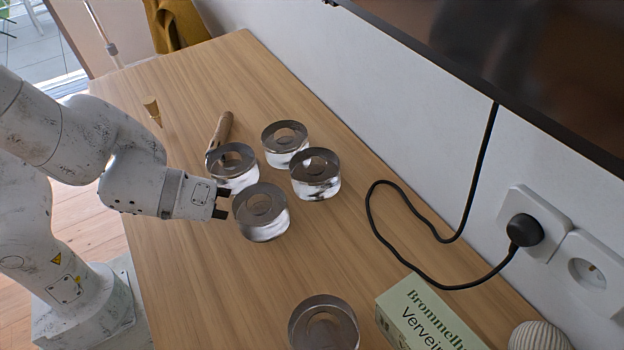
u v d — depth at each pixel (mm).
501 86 319
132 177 543
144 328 703
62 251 594
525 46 284
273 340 521
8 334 1443
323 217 652
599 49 240
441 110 520
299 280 577
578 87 262
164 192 555
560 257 428
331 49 732
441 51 364
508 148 443
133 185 540
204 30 1362
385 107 646
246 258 612
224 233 650
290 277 582
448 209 607
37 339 631
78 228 1761
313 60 829
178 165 776
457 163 538
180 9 1273
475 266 565
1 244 518
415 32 385
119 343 688
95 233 1731
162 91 968
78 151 471
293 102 882
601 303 405
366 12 446
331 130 803
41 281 577
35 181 604
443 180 586
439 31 355
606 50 237
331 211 659
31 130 431
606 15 229
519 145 427
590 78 253
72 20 2301
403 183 686
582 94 262
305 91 907
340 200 674
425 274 559
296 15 809
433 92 519
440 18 347
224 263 610
